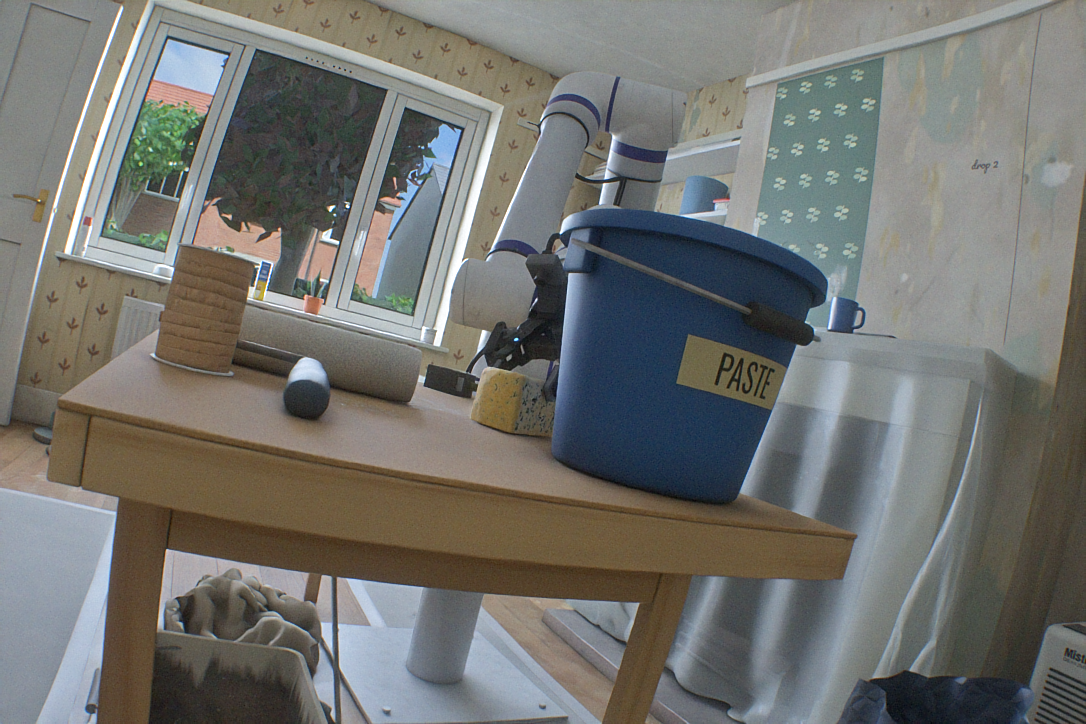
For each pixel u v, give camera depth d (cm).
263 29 314.4
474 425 69.2
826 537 50.2
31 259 254.9
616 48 327.1
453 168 381.4
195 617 145.7
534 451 59.2
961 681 84.1
